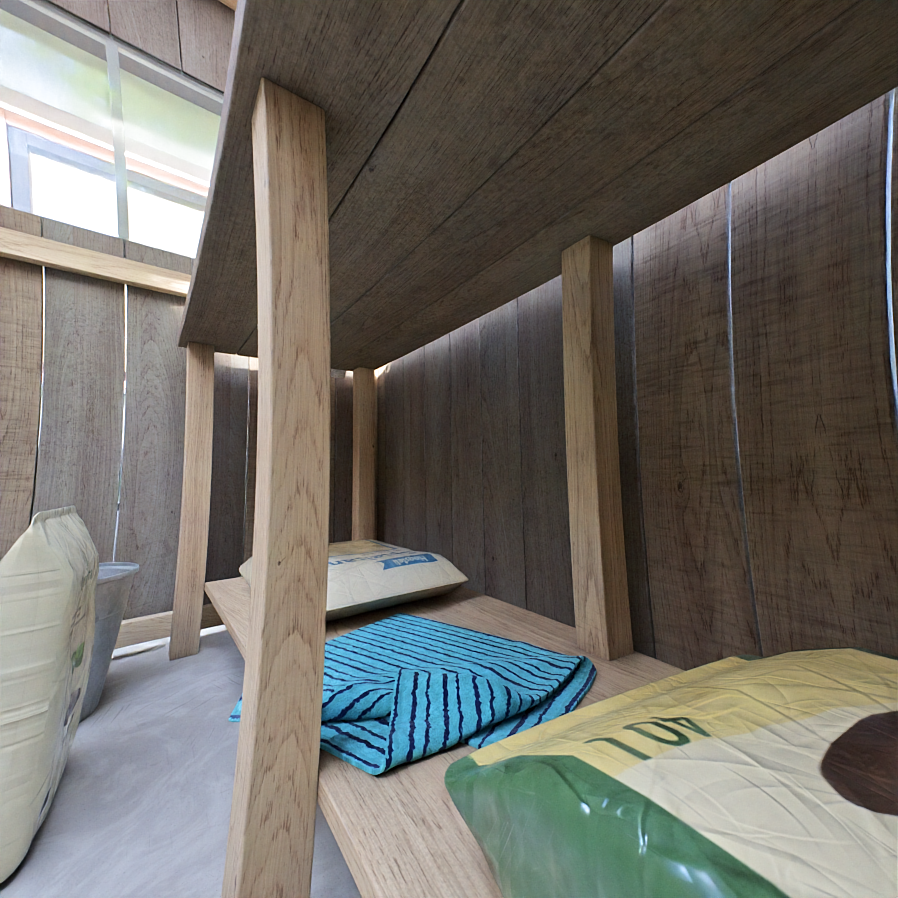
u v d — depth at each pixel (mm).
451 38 429
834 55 479
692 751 291
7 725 610
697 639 683
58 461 1236
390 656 688
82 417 1267
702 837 227
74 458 1252
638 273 782
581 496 725
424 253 783
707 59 465
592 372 719
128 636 1256
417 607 943
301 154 480
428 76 463
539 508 949
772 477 611
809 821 241
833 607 565
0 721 608
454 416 1234
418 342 1281
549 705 545
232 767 769
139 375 1338
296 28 424
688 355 704
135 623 1265
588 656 695
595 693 584
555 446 917
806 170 608
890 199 559
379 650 712
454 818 388
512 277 880
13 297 1227
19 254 1214
